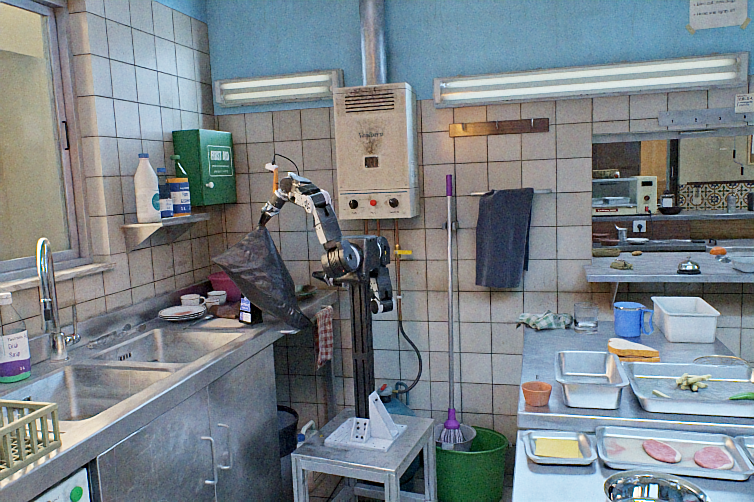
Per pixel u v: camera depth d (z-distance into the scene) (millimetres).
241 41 2934
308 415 3104
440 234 2804
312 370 3065
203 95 2928
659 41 2466
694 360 1622
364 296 2175
